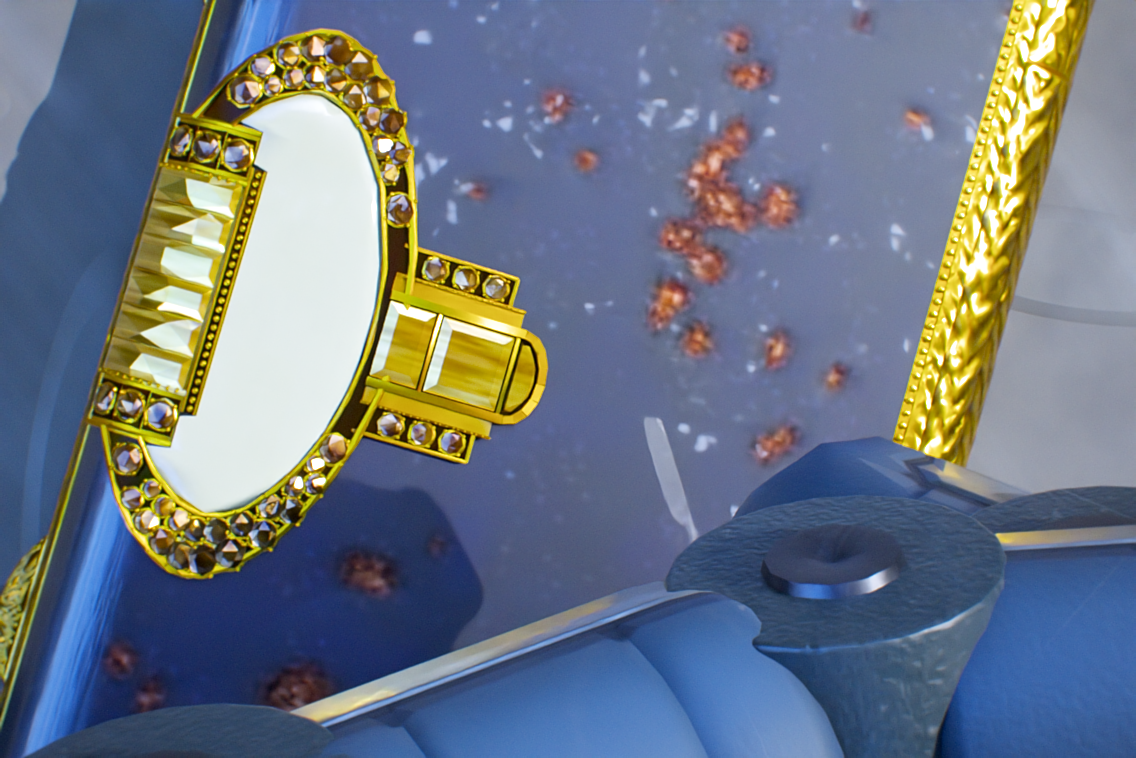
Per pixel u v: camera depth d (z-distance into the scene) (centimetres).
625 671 9.1
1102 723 9.2
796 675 9.2
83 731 9.1
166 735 9.0
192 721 9.1
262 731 9.0
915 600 9.4
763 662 9.2
